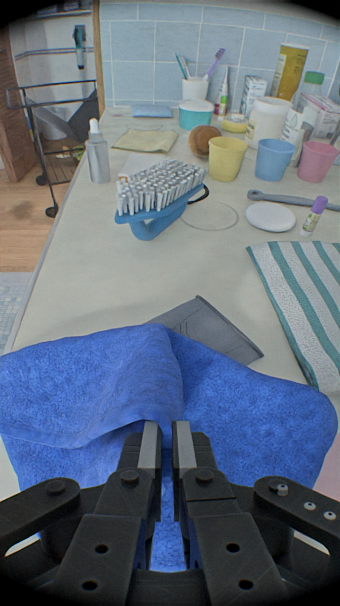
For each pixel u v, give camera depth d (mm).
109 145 617
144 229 368
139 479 79
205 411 236
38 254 1609
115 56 703
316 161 512
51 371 250
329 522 60
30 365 255
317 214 399
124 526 55
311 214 404
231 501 70
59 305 325
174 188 338
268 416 230
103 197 474
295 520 63
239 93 794
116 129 685
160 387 152
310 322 304
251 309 335
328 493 211
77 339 270
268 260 369
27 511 64
